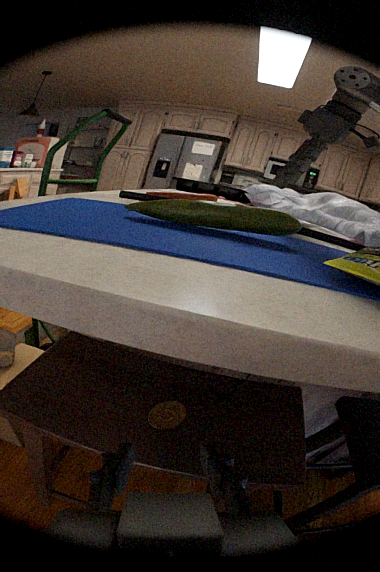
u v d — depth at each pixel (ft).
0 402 1.005
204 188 3.376
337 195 2.694
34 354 2.652
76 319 0.417
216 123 11.328
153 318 0.392
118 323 0.406
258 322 0.396
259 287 0.534
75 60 5.574
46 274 0.410
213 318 0.385
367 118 6.968
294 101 7.719
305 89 6.220
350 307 0.533
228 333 0.384
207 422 1.220
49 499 1.565
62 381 1.267
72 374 1.335
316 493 2.271
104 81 8.147
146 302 0.391
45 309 0.420
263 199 3.026
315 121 1.137
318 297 0.549
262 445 1.095
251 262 0.665
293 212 2.744
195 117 11.307
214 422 1.226
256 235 1.066
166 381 1.468
